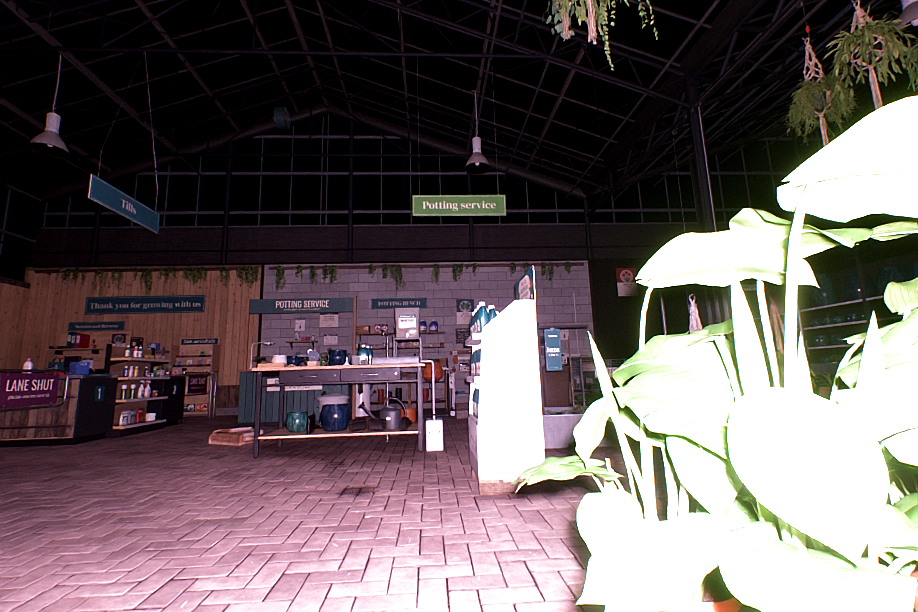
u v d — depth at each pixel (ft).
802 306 26.238
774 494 0.964
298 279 32.927
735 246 1.951
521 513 7.493
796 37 22.693
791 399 1.089
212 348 30.646
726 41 18.623
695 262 2.075
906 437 1.001
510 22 22.326
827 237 1.951
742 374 1.197
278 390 23.333
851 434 0.928
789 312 1.284
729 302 18.413
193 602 4.783
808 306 26.241
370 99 33.196
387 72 29.427
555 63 23.778
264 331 32.114
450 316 33.097
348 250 33.196
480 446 8.518
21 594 5.082
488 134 32.544
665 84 22.716
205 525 7.335
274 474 11.136
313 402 23.339
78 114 27.833
